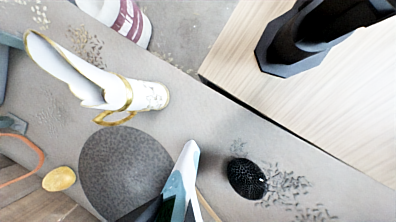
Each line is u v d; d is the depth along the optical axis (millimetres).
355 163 318
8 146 340
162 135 233
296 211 201
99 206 305
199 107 205
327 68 294
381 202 174
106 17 663
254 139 194
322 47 227
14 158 345
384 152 304
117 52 222
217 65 346
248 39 317
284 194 200
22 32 260
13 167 338
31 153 329
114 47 222
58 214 300
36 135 313
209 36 931
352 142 311
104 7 632
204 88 197
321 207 191
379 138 300
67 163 309
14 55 277
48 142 309
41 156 310
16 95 300
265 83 327
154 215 90
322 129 319
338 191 182
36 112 298
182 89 207
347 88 294
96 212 317
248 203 217
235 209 225
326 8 198
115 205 292
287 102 324
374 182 172
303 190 192
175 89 210
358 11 177
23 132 313
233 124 197
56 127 294
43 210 296
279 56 280
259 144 194
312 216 197
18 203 291
